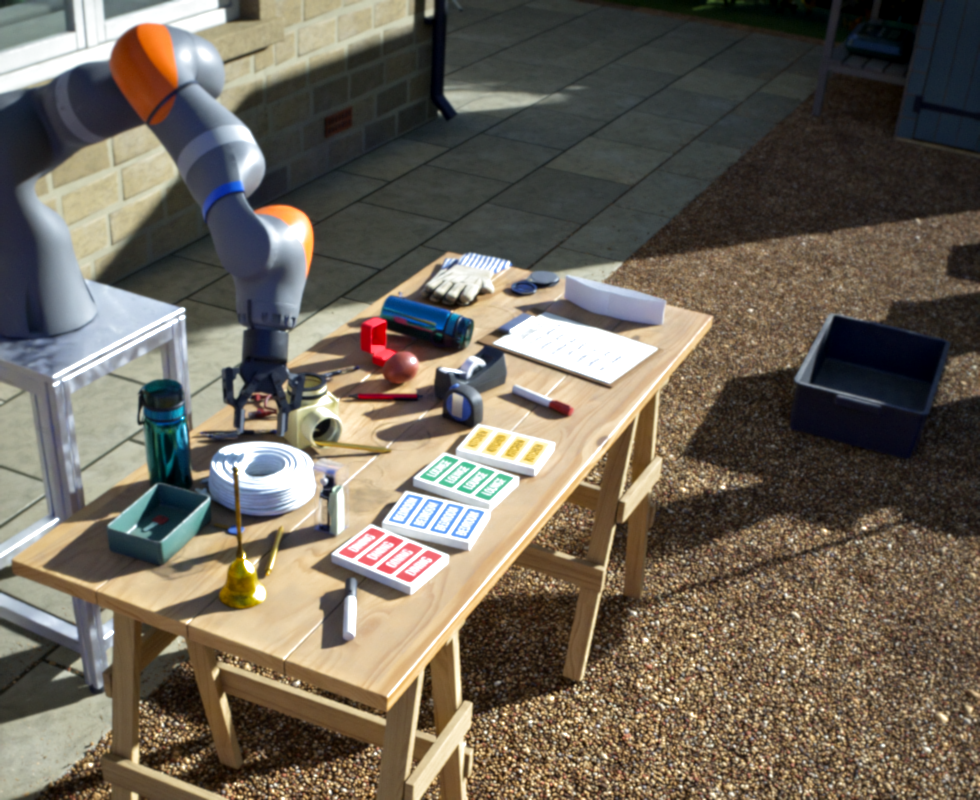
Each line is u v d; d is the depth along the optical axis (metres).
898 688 3.094
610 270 5.050
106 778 2.329
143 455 3.716
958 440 4.122
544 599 3.279
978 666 3.176
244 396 2.118
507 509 2.182
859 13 9.079
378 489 2.207
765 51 8.332
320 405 2.271
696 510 3.667
